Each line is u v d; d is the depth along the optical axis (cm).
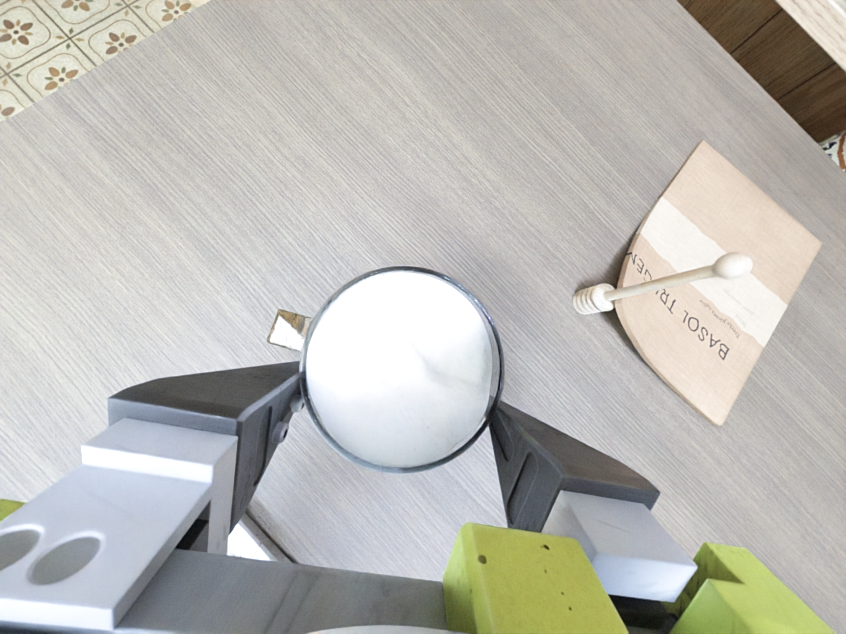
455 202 23.3
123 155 20.8
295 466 19.5
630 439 22.5
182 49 22.3
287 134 22.4
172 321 19.8
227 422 6.0
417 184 23.1
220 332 20.0
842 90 46.6
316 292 21.1
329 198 22.1
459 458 20.8
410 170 23.2
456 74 24.8
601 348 23.2
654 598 6.0
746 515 22.8
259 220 21.3
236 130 22.0
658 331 22.9
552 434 9.4
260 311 20.5
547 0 27.0
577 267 23.9
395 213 22.6
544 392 22.2
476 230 23.2
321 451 19.8
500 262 23.1
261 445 7.8
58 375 18.6
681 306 24.0
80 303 19.2
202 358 19.7
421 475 20.4
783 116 28.6
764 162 27.6
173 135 21.4
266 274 20.9
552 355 22.6
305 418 20.0
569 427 22.1
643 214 25.3
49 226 19.6
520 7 26.5
